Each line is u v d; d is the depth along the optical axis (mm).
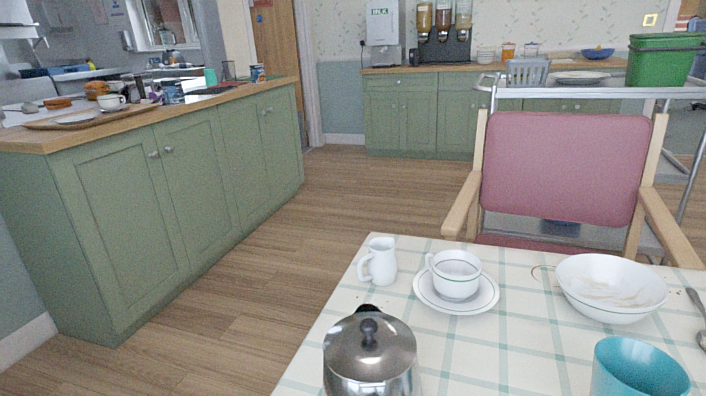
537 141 1248
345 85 4079
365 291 693
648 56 1475
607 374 353
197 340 1634
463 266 680
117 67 5037
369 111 3609
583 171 1210
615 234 1802
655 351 378
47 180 1291
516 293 662
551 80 1874
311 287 1928
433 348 561
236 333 1659
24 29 3797
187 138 1823
